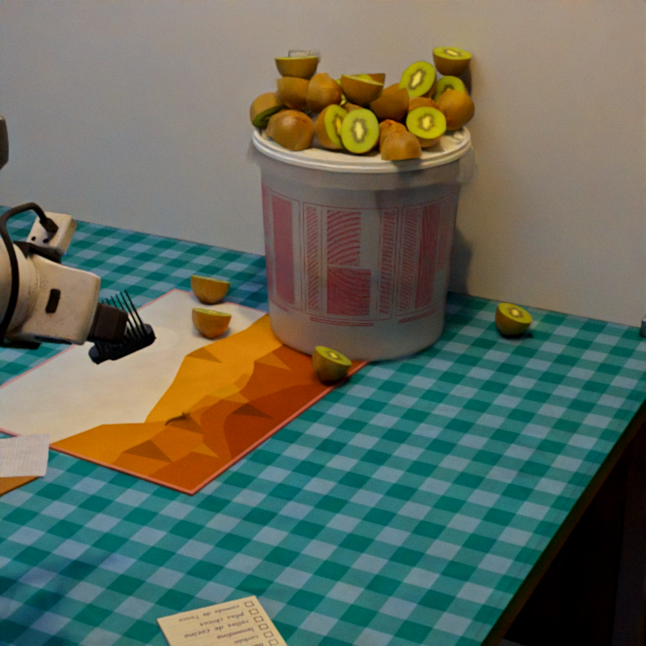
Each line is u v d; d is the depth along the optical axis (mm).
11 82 2520
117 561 1616
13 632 1500
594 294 2178
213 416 1910
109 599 1552
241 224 2415
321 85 1978
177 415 1912
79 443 1845
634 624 2298
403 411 1931
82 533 1666
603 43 2033
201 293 2213
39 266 1310
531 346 2109
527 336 2139
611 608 2500
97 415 1912
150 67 2382
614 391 1982
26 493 1745
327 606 1541
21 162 2576
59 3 2415
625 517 2234
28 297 1294
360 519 1693
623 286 2153
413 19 2146
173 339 2120
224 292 2220
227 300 2255
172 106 2391
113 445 1841
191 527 1678
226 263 2390
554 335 2142
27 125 2539
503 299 2250
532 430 1884
